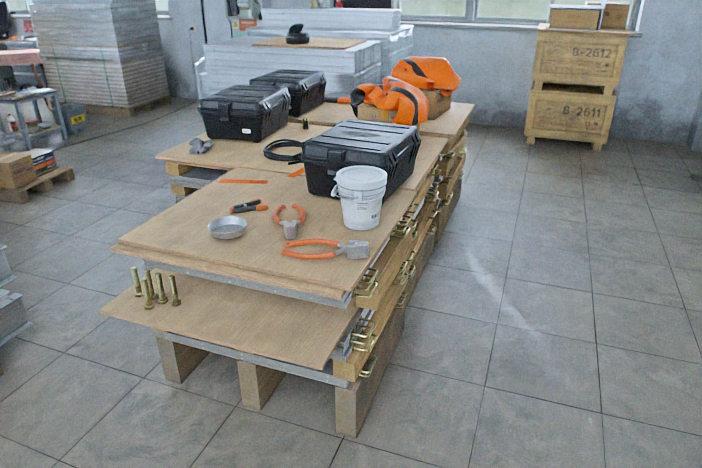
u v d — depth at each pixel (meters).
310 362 1.760
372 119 2.871
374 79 4.992
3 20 8.202
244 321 1.967
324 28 5.433
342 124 2.484
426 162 2.745
